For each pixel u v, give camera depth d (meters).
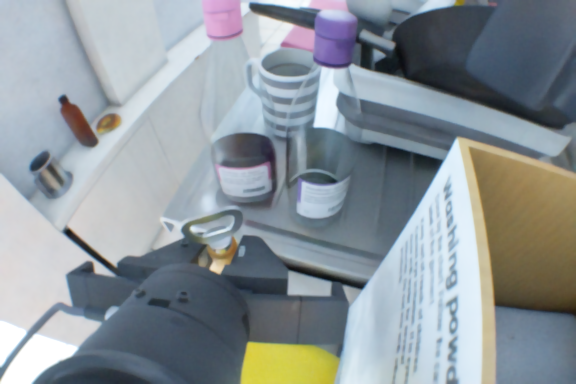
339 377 0.195
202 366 0.072
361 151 0.387
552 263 0.122
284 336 0.131
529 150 0.275
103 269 0.952
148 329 0.074
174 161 1.303
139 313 0.081
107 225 0.942
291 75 0.393
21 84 0.617
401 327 0.103
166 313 0.084
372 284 0.180
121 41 0.897
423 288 0.093
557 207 0.093
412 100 0.283
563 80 0.136
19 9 0.511
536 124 0.247
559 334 0.151
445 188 0.094
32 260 0.625
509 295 0.160
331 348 0.250
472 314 0.057
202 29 1.426
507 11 0.107
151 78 1.129
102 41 0.811
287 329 0.130
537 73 0.122
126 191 1.014
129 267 0.135
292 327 0.130
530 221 0.104
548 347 0.147
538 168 0.084
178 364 0.066
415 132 0.323
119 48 0.900
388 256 0.157
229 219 0.316
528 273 0.135
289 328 0.130
